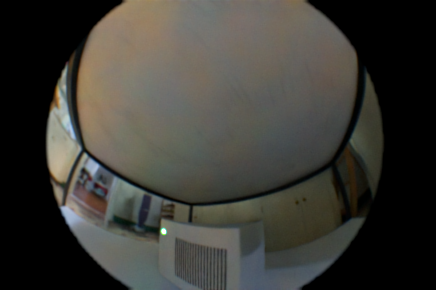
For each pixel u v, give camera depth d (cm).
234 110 19.0
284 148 27.5
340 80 8.2
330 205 31.1
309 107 16.4
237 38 9.3
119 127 21.1
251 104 17.8
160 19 5.6
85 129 19.5
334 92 11.3
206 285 6.9
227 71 13.5
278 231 47.3
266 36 8.2
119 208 109.8
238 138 24.6
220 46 10.5
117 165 40.4
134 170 41.9
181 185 51.0
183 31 8.2
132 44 7.6
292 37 6.9
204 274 10.0
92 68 6.6
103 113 16.7
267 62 11.6
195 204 91.7
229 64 12.7
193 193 62.5
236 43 10.0
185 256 15.6
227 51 11.1
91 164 424.0
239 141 25.3
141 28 5.8
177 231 22.9
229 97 17.0
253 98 16.9
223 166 34.4
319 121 18.8
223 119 20.6
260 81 14.3
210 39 9.6
